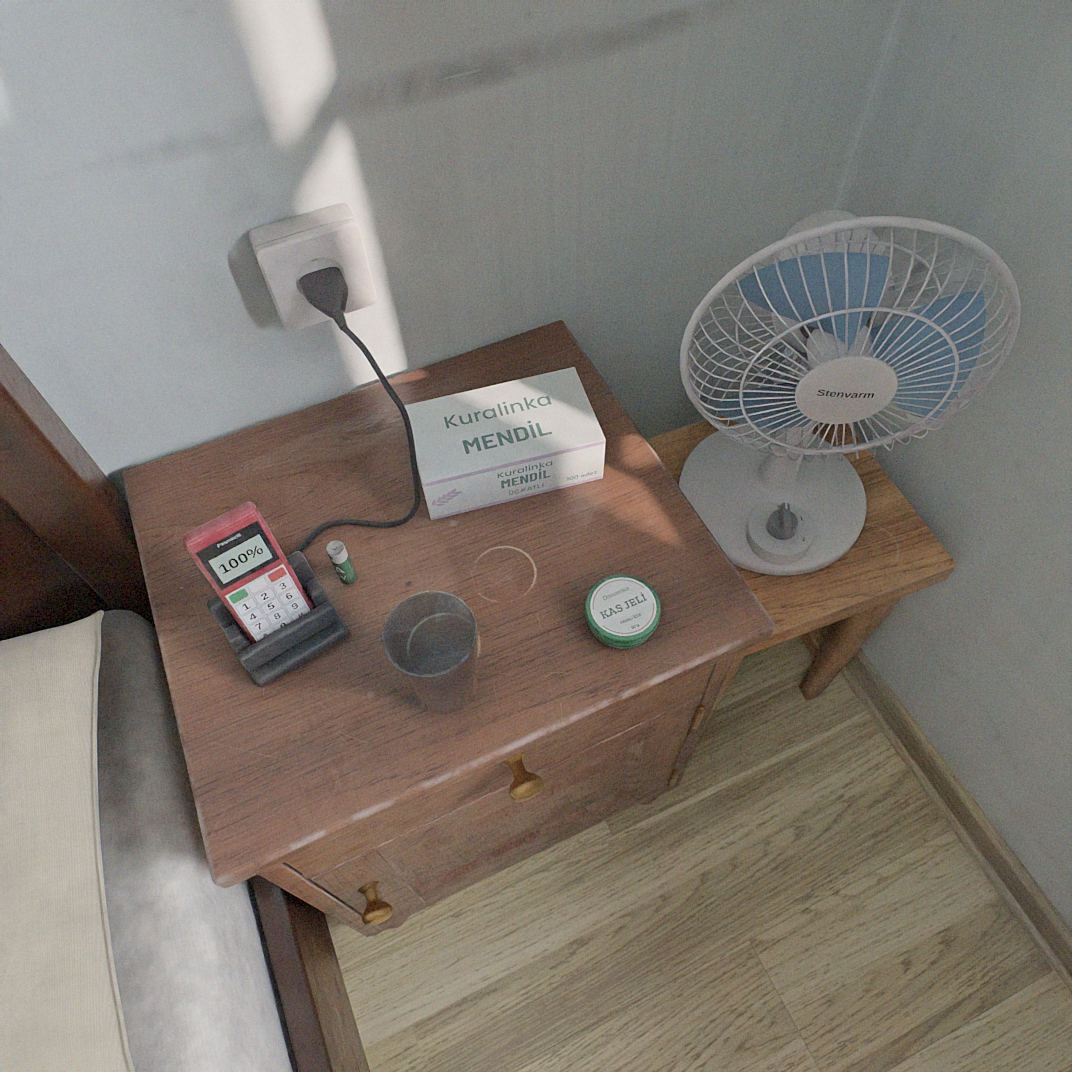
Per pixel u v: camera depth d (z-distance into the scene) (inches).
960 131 28.70
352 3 21.48
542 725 23.92
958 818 44.03
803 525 34.09
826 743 47.21
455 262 29.46
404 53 23.03
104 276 24.32
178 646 25.70
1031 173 26.82
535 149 27.25
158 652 31.84
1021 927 41.72
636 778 36.80
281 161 23.93
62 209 22.36
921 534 35.37
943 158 29.78
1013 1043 39.04
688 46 26.69
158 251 24.43
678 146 29.68
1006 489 32.89
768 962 41.23
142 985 24.21
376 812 22.88
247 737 24.01
